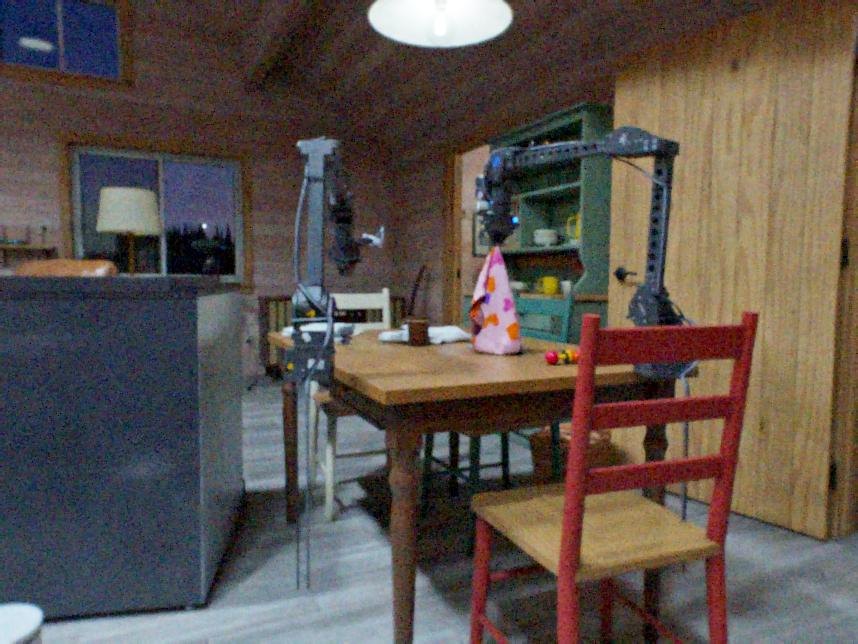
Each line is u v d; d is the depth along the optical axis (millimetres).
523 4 3379
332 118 5985
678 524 1296
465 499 2650
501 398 1384
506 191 1730
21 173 4964
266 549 2164
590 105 3130
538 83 3917
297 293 1338
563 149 1573
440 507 2557
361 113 5756
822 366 2236
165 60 5341
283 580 1947
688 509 2562
